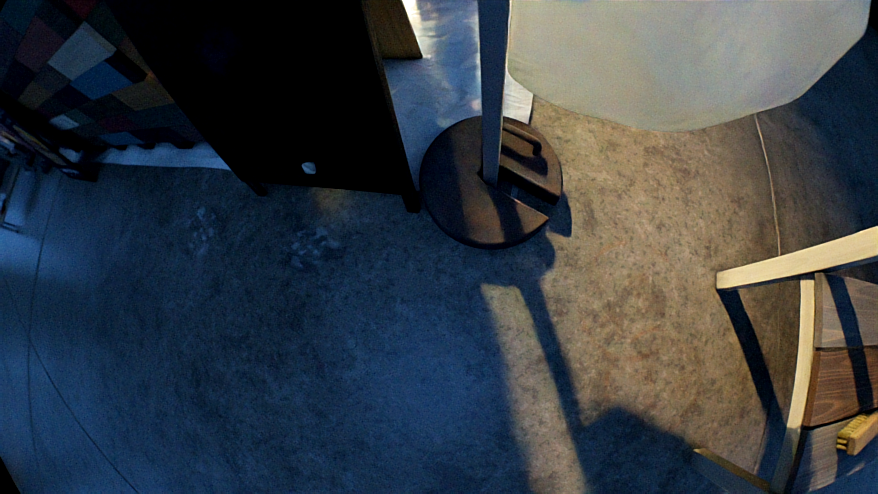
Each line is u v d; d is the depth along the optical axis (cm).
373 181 50.4
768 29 10.7
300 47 28.5
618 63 19.2
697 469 37.2
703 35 12.6
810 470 16.6
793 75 12.4
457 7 73.3
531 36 22.2
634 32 15.8
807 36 9.4
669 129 22.8
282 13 24.6
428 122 63.7
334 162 47.2
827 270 23.4
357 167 47.6
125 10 20.5
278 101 36.3
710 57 13.6
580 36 19.2
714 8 10.8
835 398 18.6
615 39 17.4
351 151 44.2
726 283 45.7
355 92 34.0
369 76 31.7
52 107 42.0
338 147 43.7
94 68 30.3
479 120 56.7
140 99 42.7
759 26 10.7
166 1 21.1
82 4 18.4
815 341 22.5
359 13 24.7
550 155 53.5
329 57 29.7
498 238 50.7
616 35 17.1
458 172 54.4
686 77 15.8
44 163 93.7
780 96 14.6
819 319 22.7
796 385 24.1
